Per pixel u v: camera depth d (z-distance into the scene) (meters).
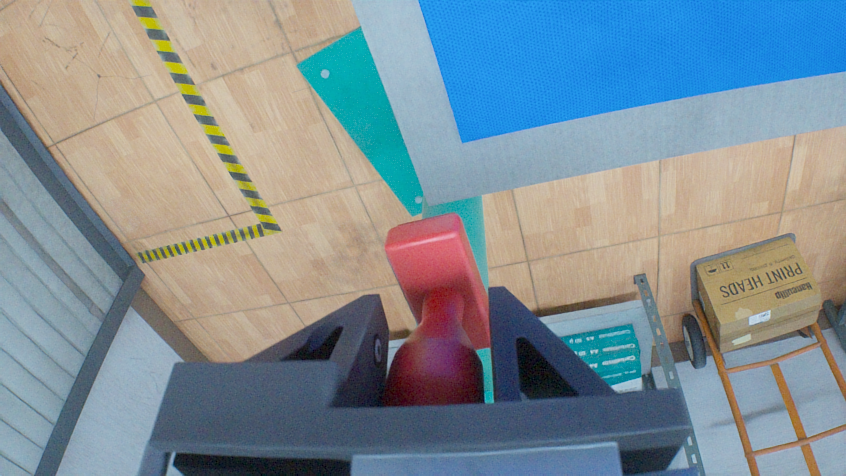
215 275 1.677
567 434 0.073
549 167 0.320
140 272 1.670
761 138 0.295
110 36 1.110
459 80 0.281
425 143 0.312
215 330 1.889
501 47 0.267
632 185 1.366
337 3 1.068
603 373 1.481
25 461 1.089
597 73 0.274
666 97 0.280
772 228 1.444
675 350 1.814
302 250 1.581
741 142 0.299
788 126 0.287
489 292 0.129
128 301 1.588
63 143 1.325
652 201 1.400
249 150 1.337
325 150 1.331
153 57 1.153
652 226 1.462
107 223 1.534
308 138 1.308
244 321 1.840
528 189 1.392
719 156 1.284
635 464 0.080
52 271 1.320
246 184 1.413
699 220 1.438
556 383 0.112
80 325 1.389
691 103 0.283
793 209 1.389
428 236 0.142
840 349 1.573
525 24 0.258
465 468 0.074
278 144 1.322
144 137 1.312
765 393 1.580
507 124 0.299
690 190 1.366
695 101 0.282
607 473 0.070
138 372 1.645
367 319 0.118
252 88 1.213
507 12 0.254
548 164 0.319
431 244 0.142
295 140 1.313
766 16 0.240
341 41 1.115
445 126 0.304
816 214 1.396
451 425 0.077
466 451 0.075
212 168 1.379
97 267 1.498
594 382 0.106
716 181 1.340
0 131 1.194
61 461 1.246
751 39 0.251
